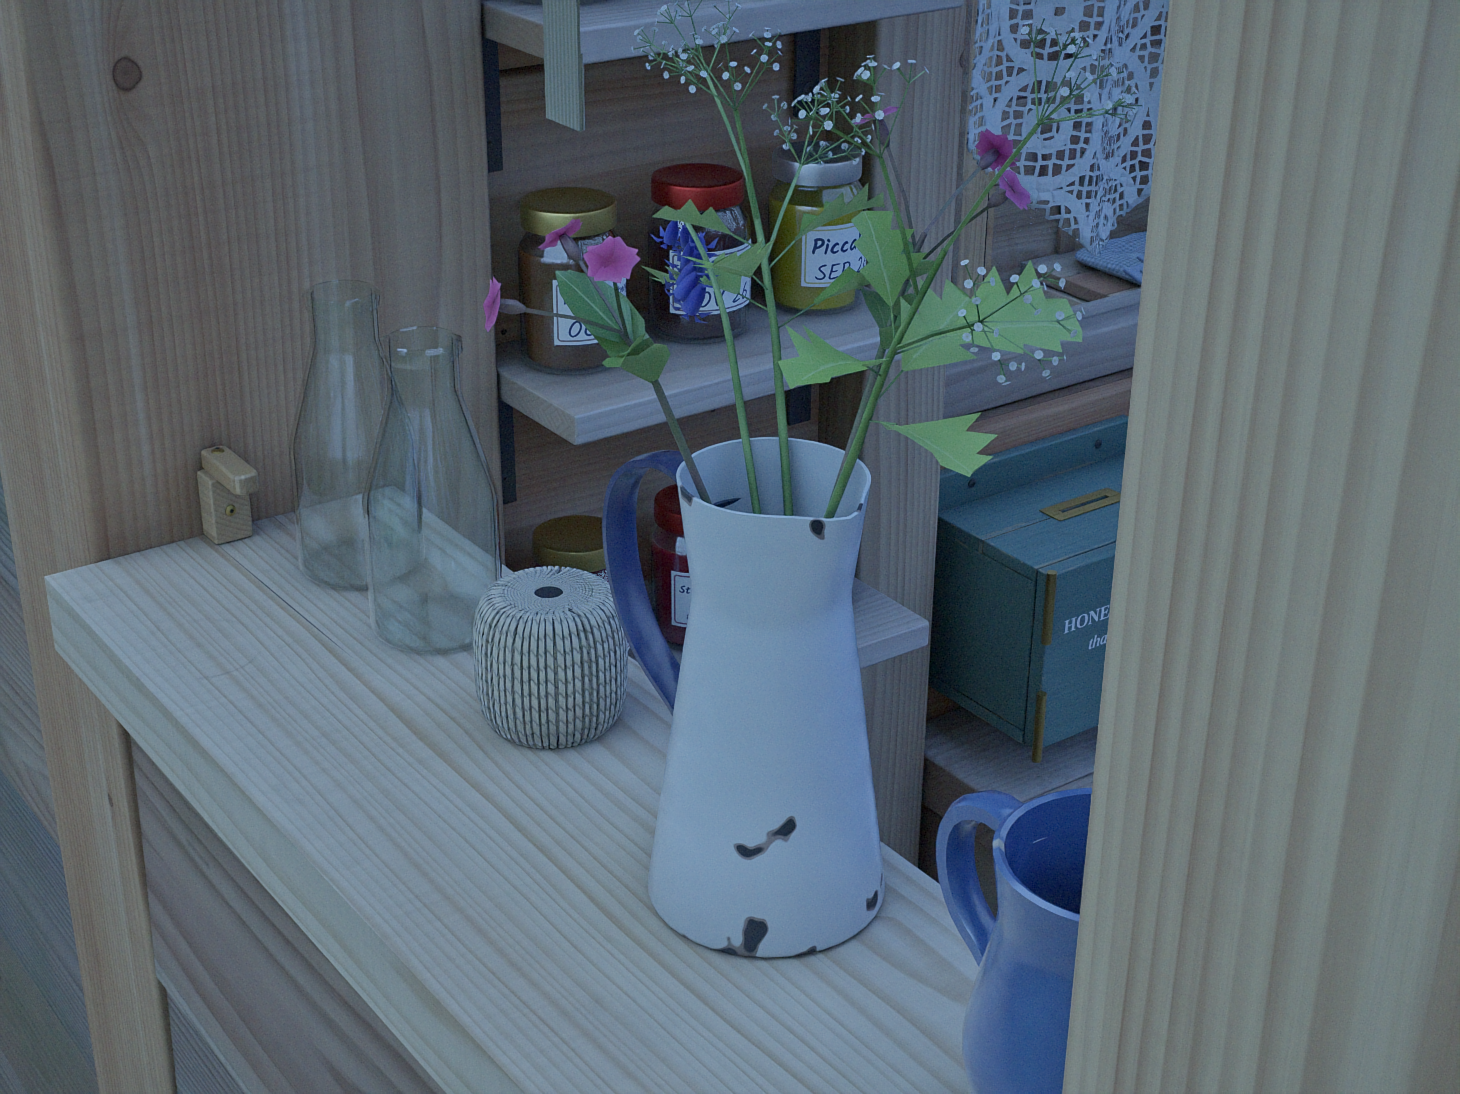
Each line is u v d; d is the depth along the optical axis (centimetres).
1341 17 40.7
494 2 122.7
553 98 82.6
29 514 129.7
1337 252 42.2
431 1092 99.0
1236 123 43.5
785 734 84.4
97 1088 157.8
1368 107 40.7
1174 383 46.8
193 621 114.3
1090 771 169.5
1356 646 44.4
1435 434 41.3
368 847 95.0
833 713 85.1
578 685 100.6
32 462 126.1
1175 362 46.6
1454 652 42.3
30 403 123.2
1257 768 47.7
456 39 122.1
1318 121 41.7
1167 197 45.6
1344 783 45.7
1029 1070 71.8
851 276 86.5
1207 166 44.4
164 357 118.5
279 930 111.8
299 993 111.5
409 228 124.8
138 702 109.8
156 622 114.1
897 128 144.5
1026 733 163.5
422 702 106.7
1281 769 47.1
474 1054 83.5
